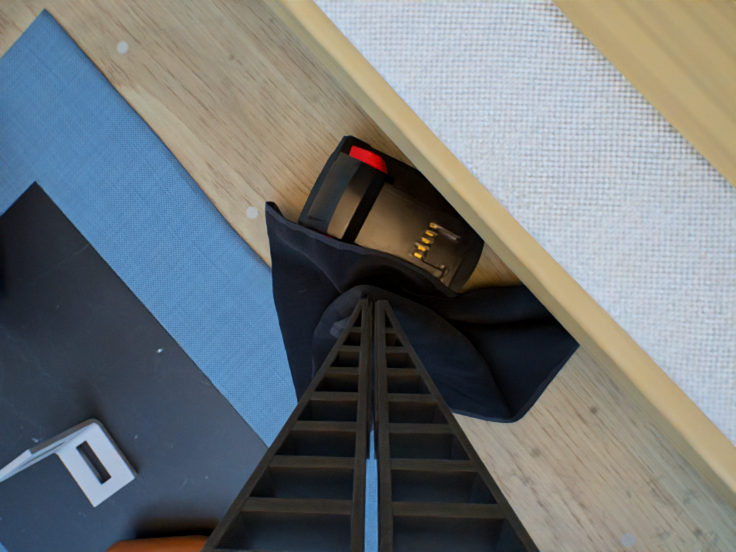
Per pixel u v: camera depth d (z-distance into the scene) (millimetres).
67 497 300
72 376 296
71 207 293
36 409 300
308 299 273
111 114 288
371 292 162
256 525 85
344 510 82
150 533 295
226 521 80
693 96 90
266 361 284
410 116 95
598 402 267
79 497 299
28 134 294
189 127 285
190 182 285
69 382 297
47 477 301
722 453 92
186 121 285
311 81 277
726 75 89
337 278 233
